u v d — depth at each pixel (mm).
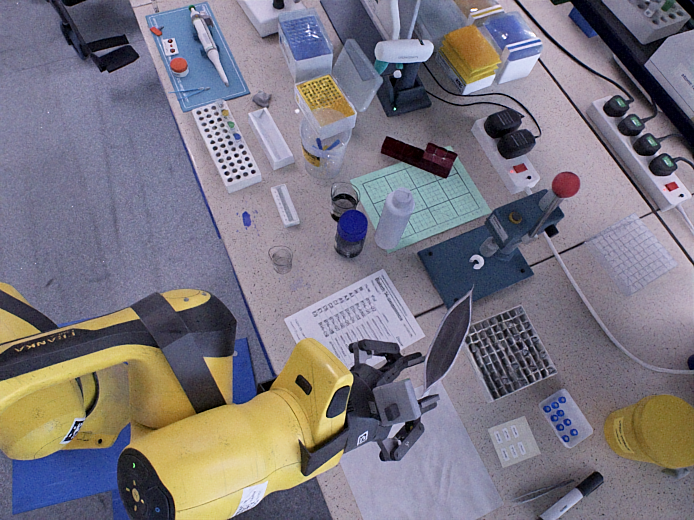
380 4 993
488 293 896
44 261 1784
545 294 923
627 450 770
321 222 942
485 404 830
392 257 925
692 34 619
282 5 1095
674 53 613
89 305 1734
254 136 1008
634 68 656
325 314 868
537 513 768
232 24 1128
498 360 840
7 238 1806
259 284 880
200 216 1913
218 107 997
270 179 970
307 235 928
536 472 793
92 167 1958
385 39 1125
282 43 1072
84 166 1956
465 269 911
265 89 1060
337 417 433
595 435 825
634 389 863
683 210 1009
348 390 428
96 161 1970
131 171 1966
